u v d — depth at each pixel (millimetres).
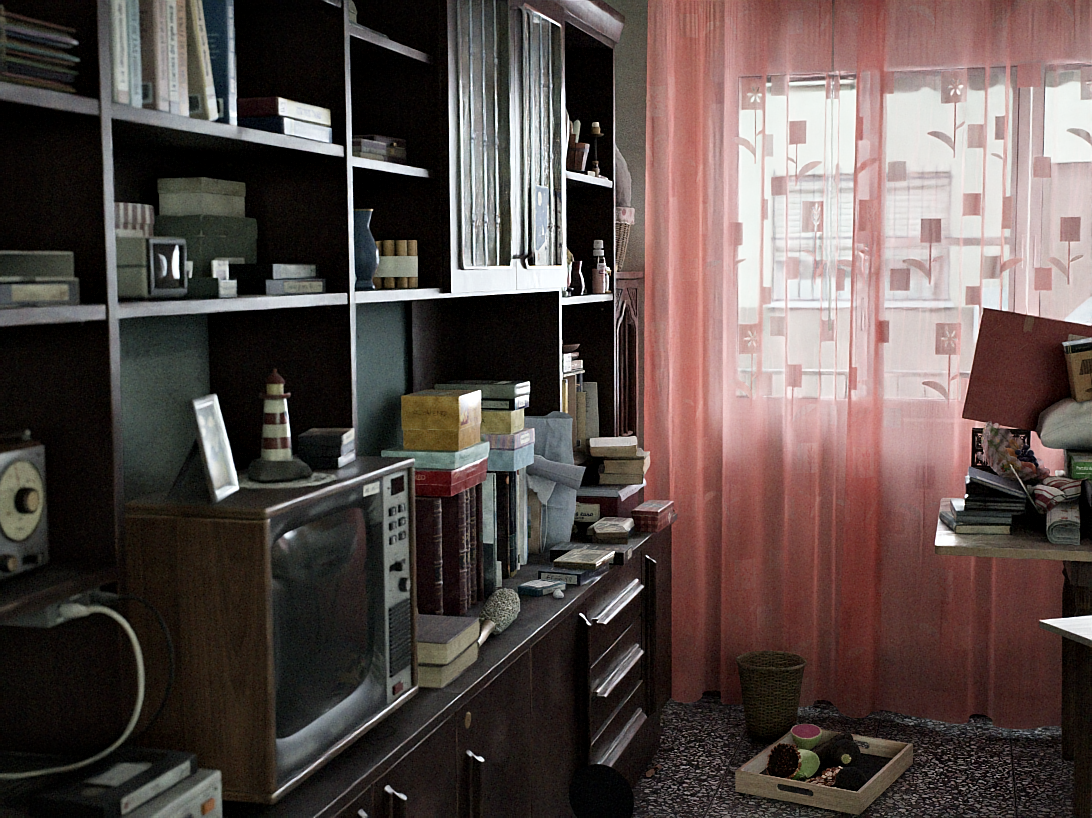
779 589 4862
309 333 2564
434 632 2667
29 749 1926
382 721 2419
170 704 1988
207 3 2140
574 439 4319
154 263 1986
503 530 3506
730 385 4733
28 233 1852
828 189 4689
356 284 2759
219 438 2052
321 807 2034
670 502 4254
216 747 1974
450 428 3098
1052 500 3857
